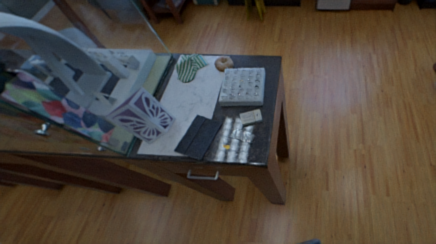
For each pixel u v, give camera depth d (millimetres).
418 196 1458
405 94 1859
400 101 1826
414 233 1353
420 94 1854
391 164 1569
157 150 621
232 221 1419
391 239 1341
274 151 746
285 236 1367
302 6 2490
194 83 736
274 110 682
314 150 1639
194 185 972
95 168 955
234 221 1418
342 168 1566
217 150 616
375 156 1601
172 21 2432
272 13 2446
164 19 2454
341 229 1377
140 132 581
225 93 677
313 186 1511
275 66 763
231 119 664
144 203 1491
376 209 1427
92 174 942
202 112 679
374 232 1363
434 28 2245
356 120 1752
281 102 882
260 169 635
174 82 741
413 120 1736
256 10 2481
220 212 1448
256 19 2403
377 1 2296
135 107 522
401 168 1552
